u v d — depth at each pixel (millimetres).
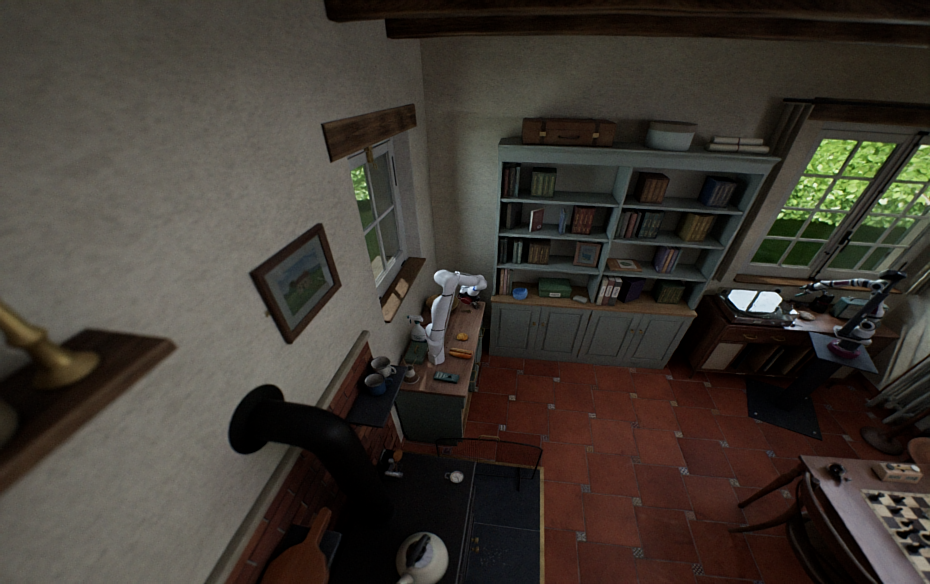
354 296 1463
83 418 375
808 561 1408
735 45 1703
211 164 699
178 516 683
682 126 1774
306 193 1048
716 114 1935
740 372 2762
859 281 1975
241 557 846
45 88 420
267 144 855
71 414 364
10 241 407
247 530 855
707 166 1893
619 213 2170
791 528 1528
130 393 577
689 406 2669
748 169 1866
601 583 1697
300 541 1026
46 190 437
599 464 2278
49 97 425
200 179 678
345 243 1337
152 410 619
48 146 433
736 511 1977
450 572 1212
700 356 2743
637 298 2724
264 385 931
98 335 485
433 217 2692
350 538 1311
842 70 1688
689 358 2913
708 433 2453
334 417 912
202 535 746
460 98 2093
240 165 777
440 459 1610
